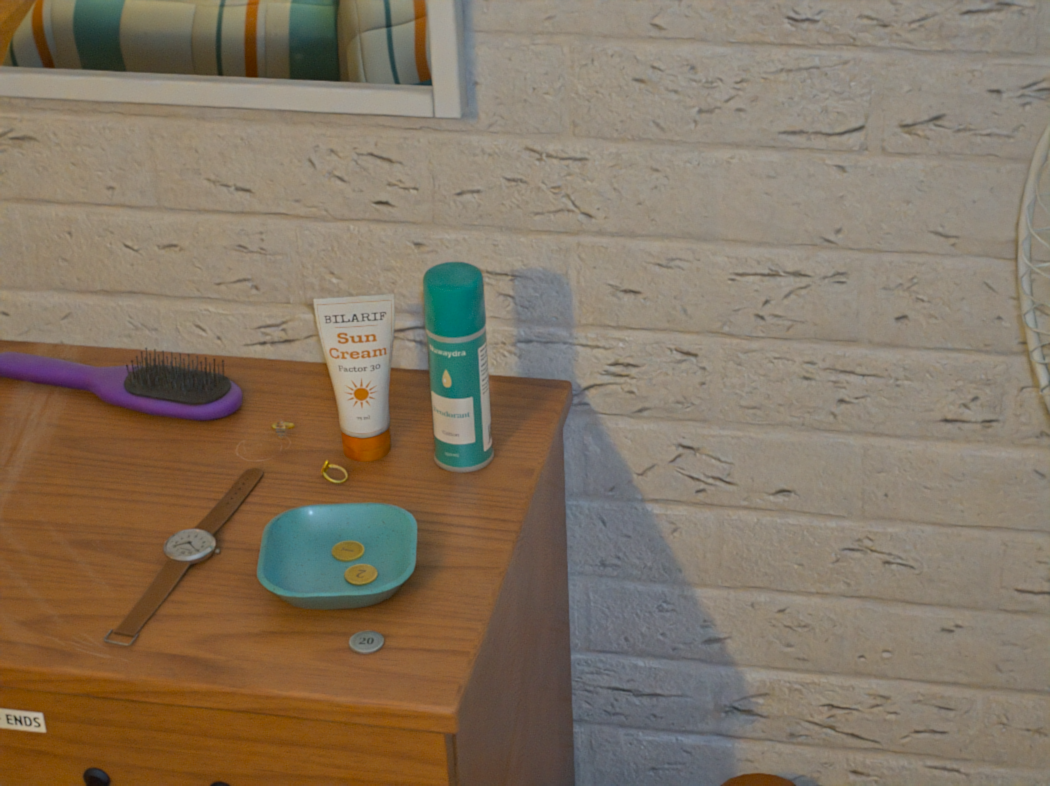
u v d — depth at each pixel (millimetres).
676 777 2074
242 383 1860
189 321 1910
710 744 2044
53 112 1829
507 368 1869
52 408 1838
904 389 1803
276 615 1582
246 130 1800
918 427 1819
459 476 1727
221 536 1669
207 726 1550
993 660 1929
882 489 1858
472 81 1734
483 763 1638
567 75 1717
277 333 1898
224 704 1524
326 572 1614
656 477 1898
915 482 1848
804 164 1715
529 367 1865
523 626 1759
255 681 1519
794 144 1708
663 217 1765
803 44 1664
